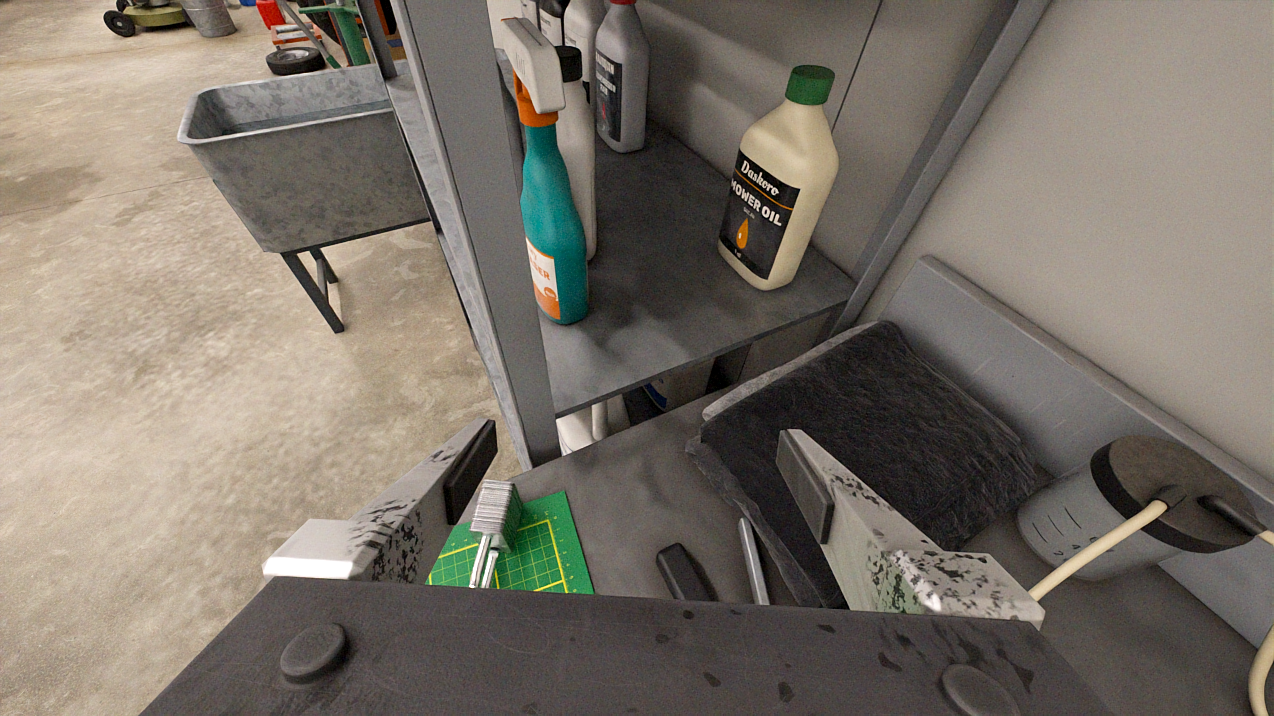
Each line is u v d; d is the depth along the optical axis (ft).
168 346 5.563
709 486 1.336
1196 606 1.134
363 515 0.272
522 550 1.209
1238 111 0.905
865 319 1.906
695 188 2.302
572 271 1.476
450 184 0.754
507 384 1.204
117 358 5.437
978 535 1.246
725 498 1.292
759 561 1.140
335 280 6.312
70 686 3.376
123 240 6.968
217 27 13.402
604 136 2.590
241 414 4.927
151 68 11.820
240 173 4.038
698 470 1.369
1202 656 1.066
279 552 0.228
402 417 4.907
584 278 1.543
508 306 1.001
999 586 0.210
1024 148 1.234
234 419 4.886
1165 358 1.118
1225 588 1.088
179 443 4.696
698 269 1.884
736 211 1.727
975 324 1.416
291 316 5.905
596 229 1.882
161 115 9.933
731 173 2.384
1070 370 1.229
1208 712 0.998
